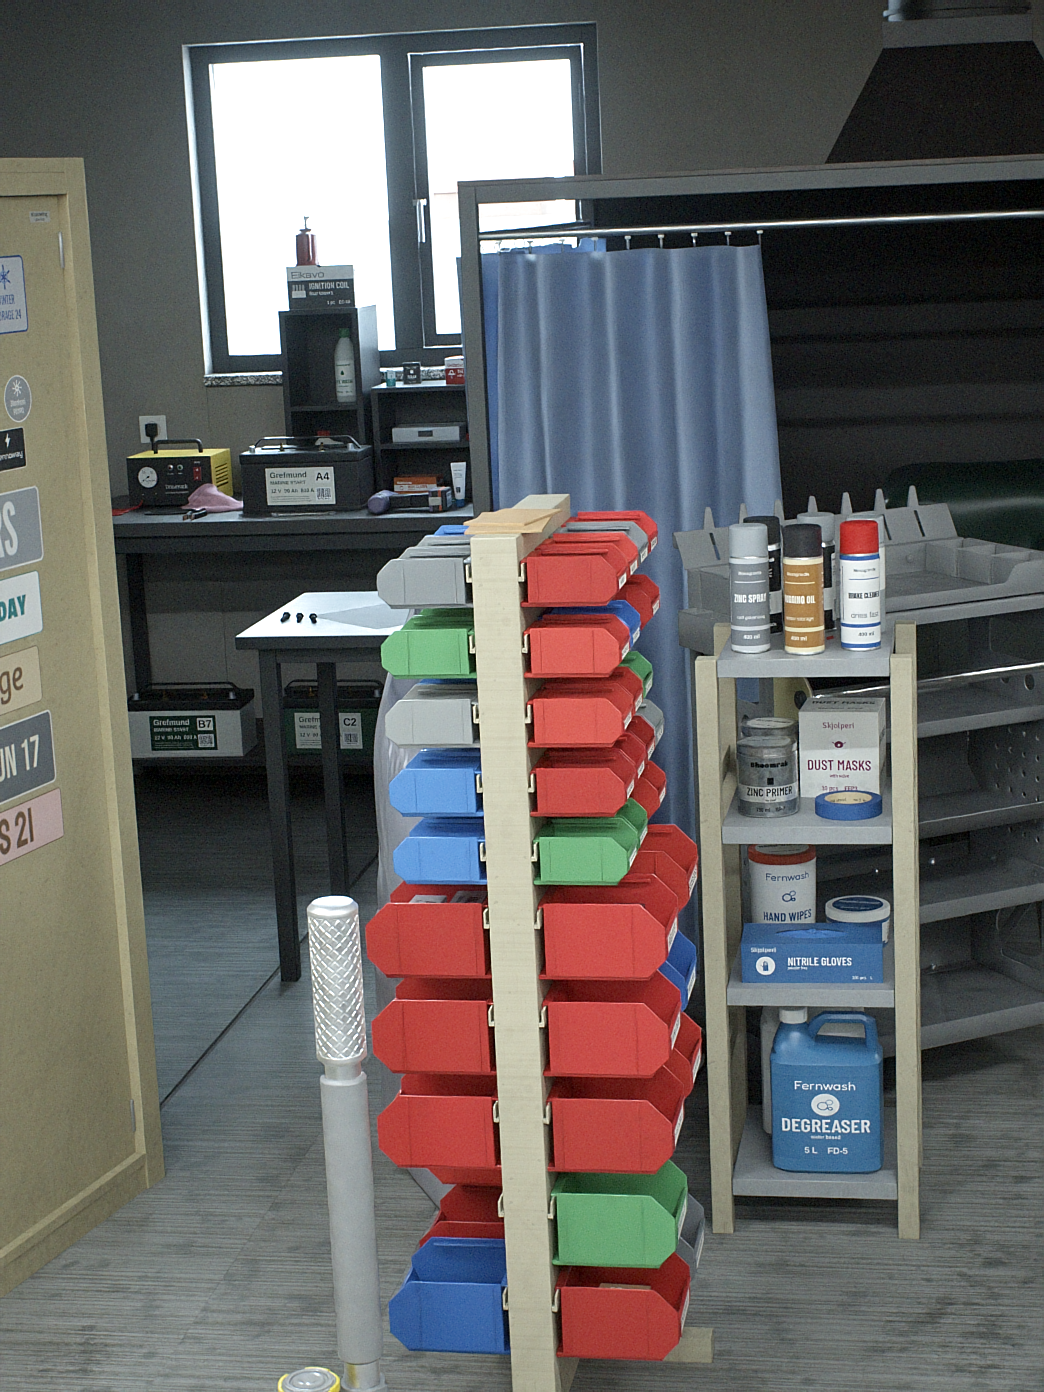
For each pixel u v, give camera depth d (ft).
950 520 16.415
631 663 11.196
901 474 21.441
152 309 24.402
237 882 21.219
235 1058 16.815
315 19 23.522
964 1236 13.462
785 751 13.225
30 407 13.285
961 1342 12.238
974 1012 15.859
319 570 24.676
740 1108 14.542
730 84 22.989
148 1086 14.586
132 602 24.864
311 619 18.325
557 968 10.483
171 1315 12.936
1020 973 16.381
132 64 23.918
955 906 15.370
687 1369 12.087
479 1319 10.895
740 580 13.026
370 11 23.417
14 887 13.308
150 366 24.530
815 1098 13.470
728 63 22.951
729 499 17.829
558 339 17.499
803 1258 13.277
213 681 25.120
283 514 22.504
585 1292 10.779
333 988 9.846
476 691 10.571
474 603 10.169
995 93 18.124
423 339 24.283
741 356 17.151
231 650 25.016
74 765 13.824
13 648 13.218
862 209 22.771
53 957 13.693
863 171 16.909
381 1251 13.609
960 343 22.875
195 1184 14.666
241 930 19.798
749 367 17.157
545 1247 10.727
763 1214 13.869
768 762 13.209
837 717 13.562
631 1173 11.135
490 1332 10.899
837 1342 12.297
